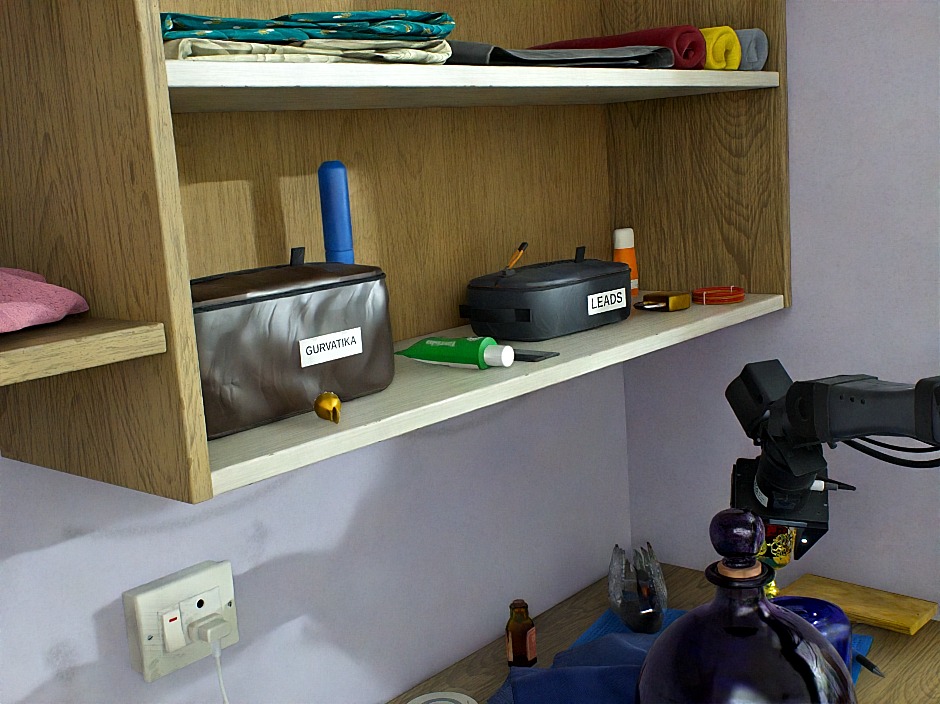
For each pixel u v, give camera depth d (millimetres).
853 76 1373
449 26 956
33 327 764
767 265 1458
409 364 1142
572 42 1338
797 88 1421
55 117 798
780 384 1228
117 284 783
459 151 1351
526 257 1463
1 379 661
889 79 1346
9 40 820
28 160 832
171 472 780
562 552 1578
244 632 1157
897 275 1380
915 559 1428
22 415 907
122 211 764
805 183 1436
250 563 1157
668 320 1306
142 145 735
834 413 1095
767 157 1433
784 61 1405
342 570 1257
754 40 1359
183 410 759
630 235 1511
